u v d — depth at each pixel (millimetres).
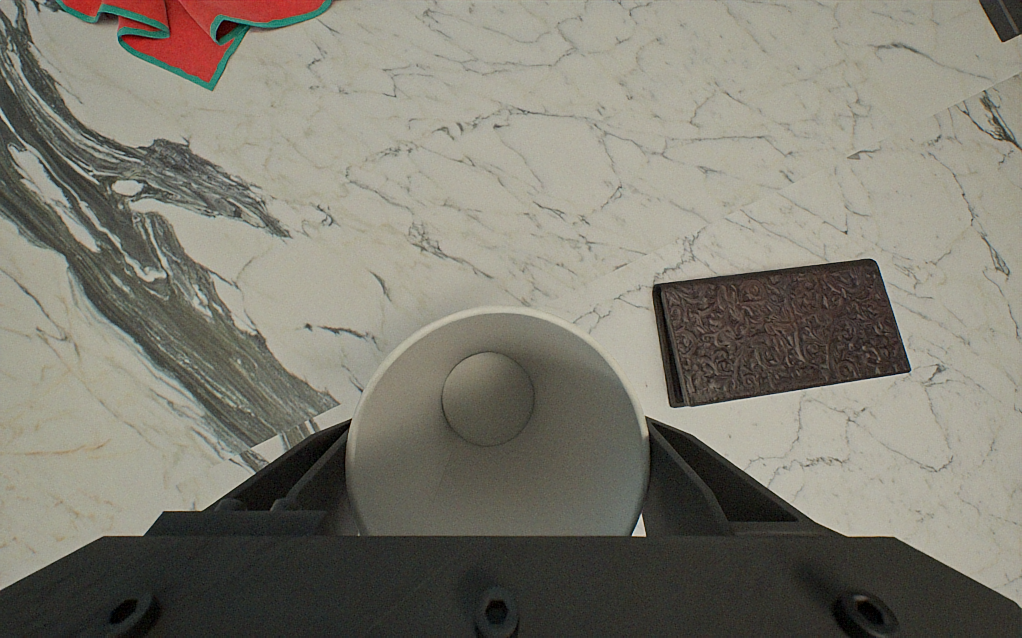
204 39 293
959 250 348
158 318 276
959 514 326
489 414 210
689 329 293
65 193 276
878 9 361
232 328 280
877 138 349
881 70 355
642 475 103
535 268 307
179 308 278
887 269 339
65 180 277
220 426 274
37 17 284
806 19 352
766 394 288
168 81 290
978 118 362
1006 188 359
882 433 325
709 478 99
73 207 276
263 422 277
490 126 313
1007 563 327
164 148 286
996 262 351
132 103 286
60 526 259
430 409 183
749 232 328
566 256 310
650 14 336
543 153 315
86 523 261
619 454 116
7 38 281
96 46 287
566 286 308
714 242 324
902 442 327
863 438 323
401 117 306
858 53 354
